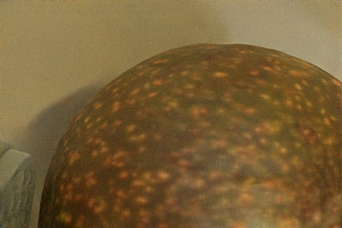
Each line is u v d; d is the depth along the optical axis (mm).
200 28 138
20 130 147
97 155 92
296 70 99
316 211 85
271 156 85
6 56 135
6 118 144
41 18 131
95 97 105
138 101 94
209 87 92
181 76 95
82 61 138
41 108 144
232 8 136
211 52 100
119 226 85
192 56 100
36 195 159
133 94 96
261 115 88
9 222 90
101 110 99
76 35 134
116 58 139
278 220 82
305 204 85
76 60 138
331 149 90
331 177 89
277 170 85
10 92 140
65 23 132
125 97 97
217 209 81
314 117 92
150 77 98
